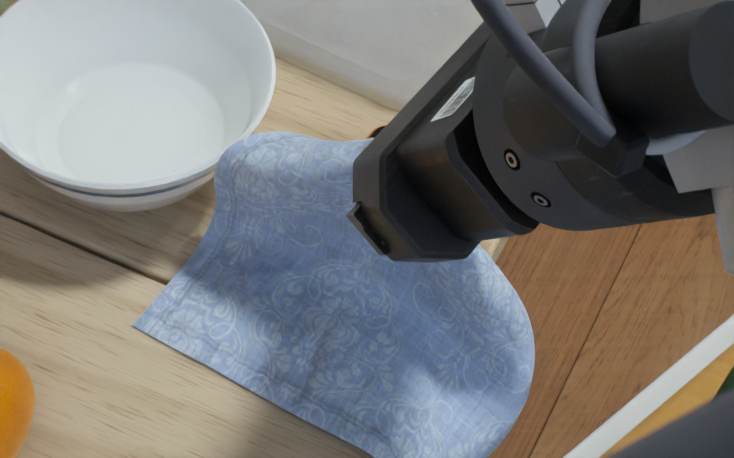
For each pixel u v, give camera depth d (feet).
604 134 1.608
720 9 1.560
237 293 2.724
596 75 1.661
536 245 5.952
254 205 2.734
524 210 2.032
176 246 2.819
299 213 2.694
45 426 2.603
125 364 2.676
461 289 2.604
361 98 3.036
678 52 1.551
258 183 2.625
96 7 2.947
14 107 2.851
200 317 2.715
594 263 5.915
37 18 2.895
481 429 2.724
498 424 2.730
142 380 2.660
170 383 2.659
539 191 1.969
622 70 1.624
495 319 2.633
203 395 2.648
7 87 2.847
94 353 2.686
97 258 2.797
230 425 2.618
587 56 1.661
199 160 2.884
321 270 2.746
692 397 3.781
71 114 2.935
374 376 2.648
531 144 1.796
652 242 5.982
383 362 2.663
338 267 2.738
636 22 1.828
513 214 2.093
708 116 1.560
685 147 1.746
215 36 2.936
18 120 2.848
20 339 2.696
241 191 2.674
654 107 1.600
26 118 2.874
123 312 2.735
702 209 1.887
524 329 2.670
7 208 2.853
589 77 1.649
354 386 2.634
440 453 2.693
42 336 2.701
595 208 1.930
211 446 2.594
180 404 2.637
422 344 2.705
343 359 2.654
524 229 2.103
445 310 2.702
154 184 2.642
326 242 2.731
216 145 2.897
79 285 2.763
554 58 1.751
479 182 2.074
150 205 2.759
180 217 2.856
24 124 2.862
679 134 1.633
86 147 2.892
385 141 2.194
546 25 1.913
